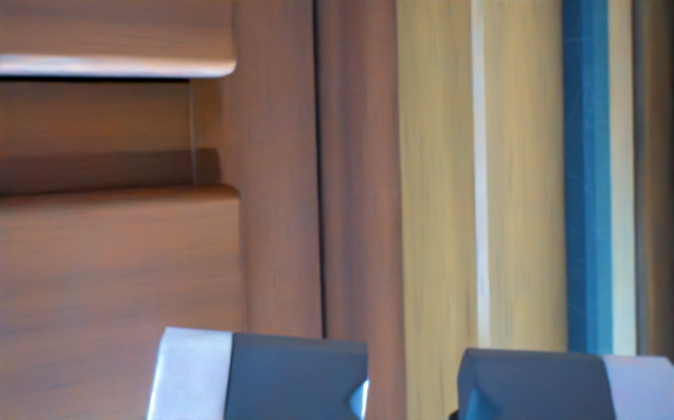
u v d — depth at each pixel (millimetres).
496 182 523
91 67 495
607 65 538
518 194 530
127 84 532
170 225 523
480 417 93
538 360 95
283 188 599
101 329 499
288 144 601
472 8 516
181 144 553
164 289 521
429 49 536
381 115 583
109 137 526
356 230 602
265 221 591
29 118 498
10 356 469
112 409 504
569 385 93
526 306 535
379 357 595
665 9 617
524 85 530
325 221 620
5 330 468
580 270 542
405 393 582
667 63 620
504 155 525
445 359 540
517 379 93
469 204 523
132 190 516
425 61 539
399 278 580
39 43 475
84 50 490
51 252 481
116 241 503
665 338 624
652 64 609
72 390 490
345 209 607
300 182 607
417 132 545
